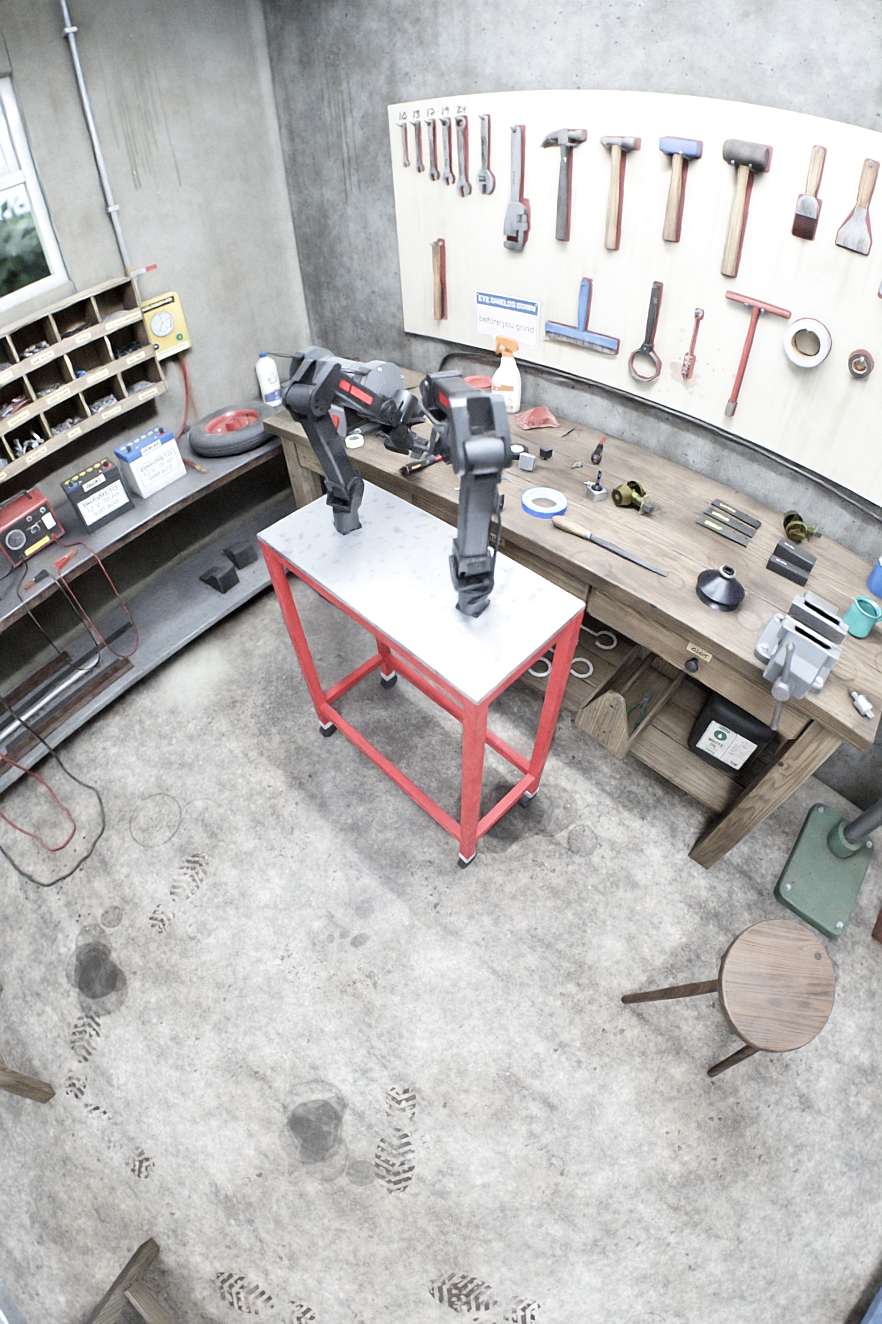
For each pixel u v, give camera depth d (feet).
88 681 6.650
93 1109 3.975
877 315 2.633
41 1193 3.325
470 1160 3.779
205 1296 2.889
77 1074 4.186
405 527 4.186
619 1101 3.985
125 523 5.582
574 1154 3.728
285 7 3.368
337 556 4.013
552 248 4.157
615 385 4.759
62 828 5.974
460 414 2.425
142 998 4.744
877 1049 3.769
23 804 6.192
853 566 3.878
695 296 3.605
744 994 2.999
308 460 6.001
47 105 2.978
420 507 5.124
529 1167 3.696
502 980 4.810
